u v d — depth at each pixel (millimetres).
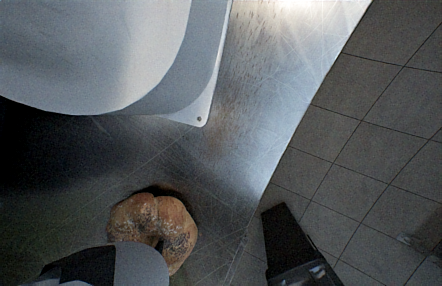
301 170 1045
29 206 188
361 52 904
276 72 136
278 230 899
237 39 135
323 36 128
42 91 80
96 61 70
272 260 770
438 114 922
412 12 866
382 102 932
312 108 972
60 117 167
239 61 138
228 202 163
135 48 70
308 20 128
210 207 166
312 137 1001
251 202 159
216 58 132
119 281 77
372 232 1062
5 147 178
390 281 1100
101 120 163
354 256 1101
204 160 158
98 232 186
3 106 147
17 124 173
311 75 133
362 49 901
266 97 140
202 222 170
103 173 173
